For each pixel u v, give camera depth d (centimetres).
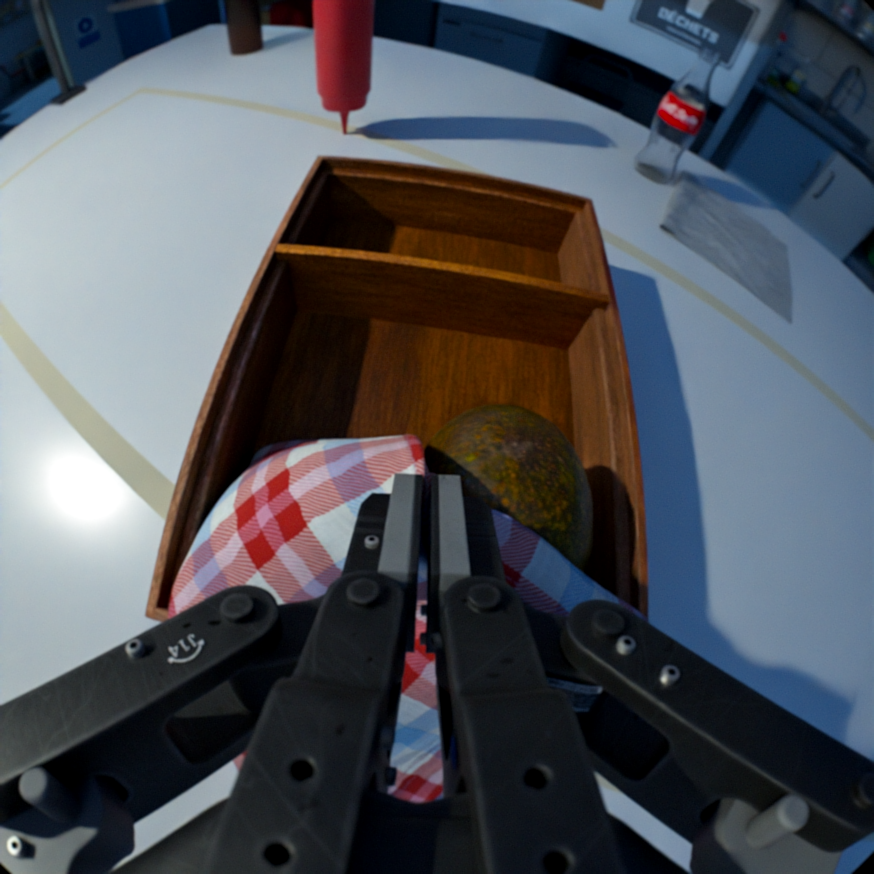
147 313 25.4
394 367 23.6
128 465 20.9
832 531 24.1
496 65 148.0
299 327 24.1
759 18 46.2
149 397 22.9
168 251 28.1
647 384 27.3
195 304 26.1
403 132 38.2
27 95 241.2
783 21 42.9
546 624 6.3
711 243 36.2
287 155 34.7
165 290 26.4
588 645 5.3
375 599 5.9
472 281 21.3
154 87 43.4
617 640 5.3
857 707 17.9
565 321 23.2
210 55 49.7
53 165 33.9
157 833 12.7
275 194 31.8
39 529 18.4
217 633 5.1
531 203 25.7
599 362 20.7
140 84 44.4
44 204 30.4
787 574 22.3
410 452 11.3
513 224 27.6
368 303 23.6
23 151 36.2
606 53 159.7
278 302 20.9
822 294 38.0
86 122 38.8
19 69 241.5
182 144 35.3
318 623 5.5
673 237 35.7
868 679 18.9
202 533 13.5
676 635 20.3
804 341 32.9
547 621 6.3
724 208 40.6
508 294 21.8
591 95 166.3
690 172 44.2
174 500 14.4
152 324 25.1
